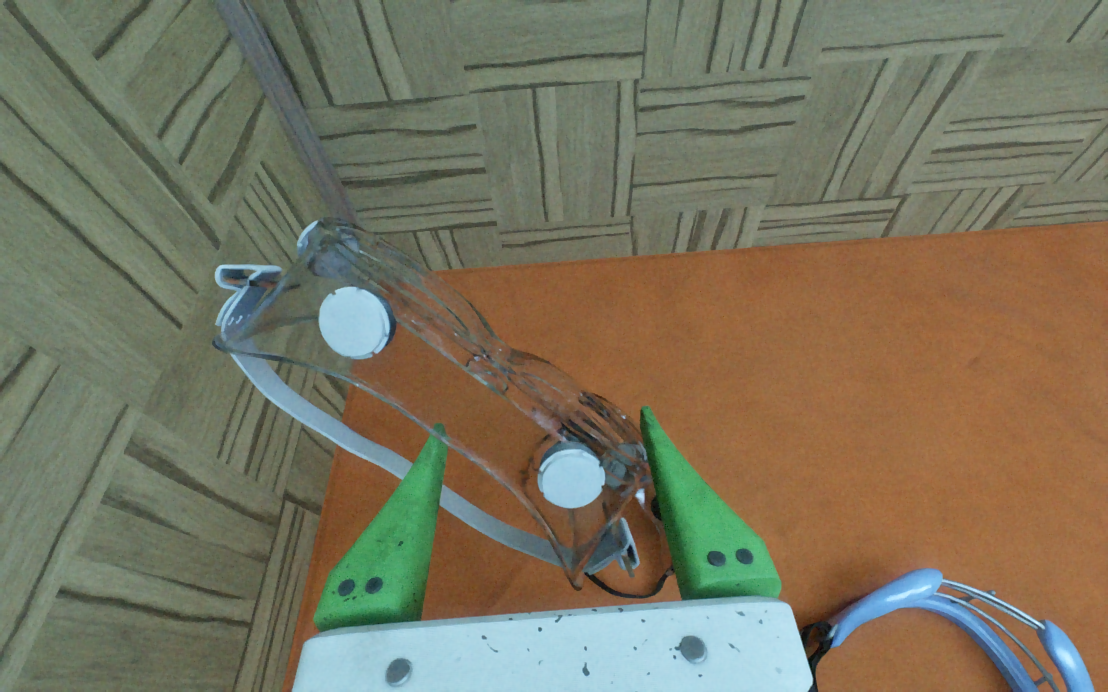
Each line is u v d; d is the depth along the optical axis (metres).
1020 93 0.512
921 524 0.471
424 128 0.519
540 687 0.109
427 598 0.463
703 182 0.589
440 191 0.585
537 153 0.548
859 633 0.426
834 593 0.444
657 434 0.181
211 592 0.358
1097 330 0.574
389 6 0.426
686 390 0.566
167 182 0.343
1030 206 0.639
